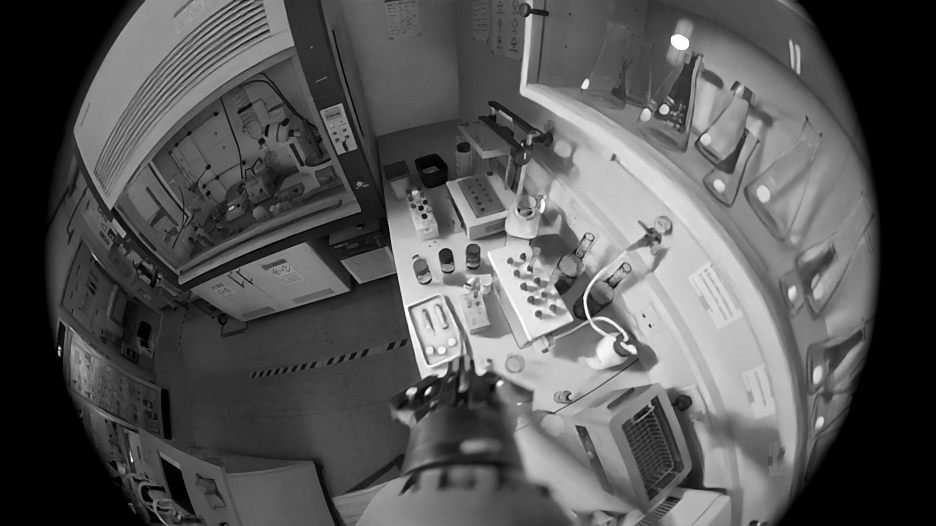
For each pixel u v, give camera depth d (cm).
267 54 40.5
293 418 113.7
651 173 18.6
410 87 137.8
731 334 26.3
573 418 49.2
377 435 113.5
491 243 90.5
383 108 143.4
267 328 156.2
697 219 14.7
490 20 75.7
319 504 66.7
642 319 49.7
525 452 46.8
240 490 30.2
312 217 101.5
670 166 17.2
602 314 69.7
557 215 89.4
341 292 165.2
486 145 65.3
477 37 93.2
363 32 96.4
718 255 13.0
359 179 90.8
